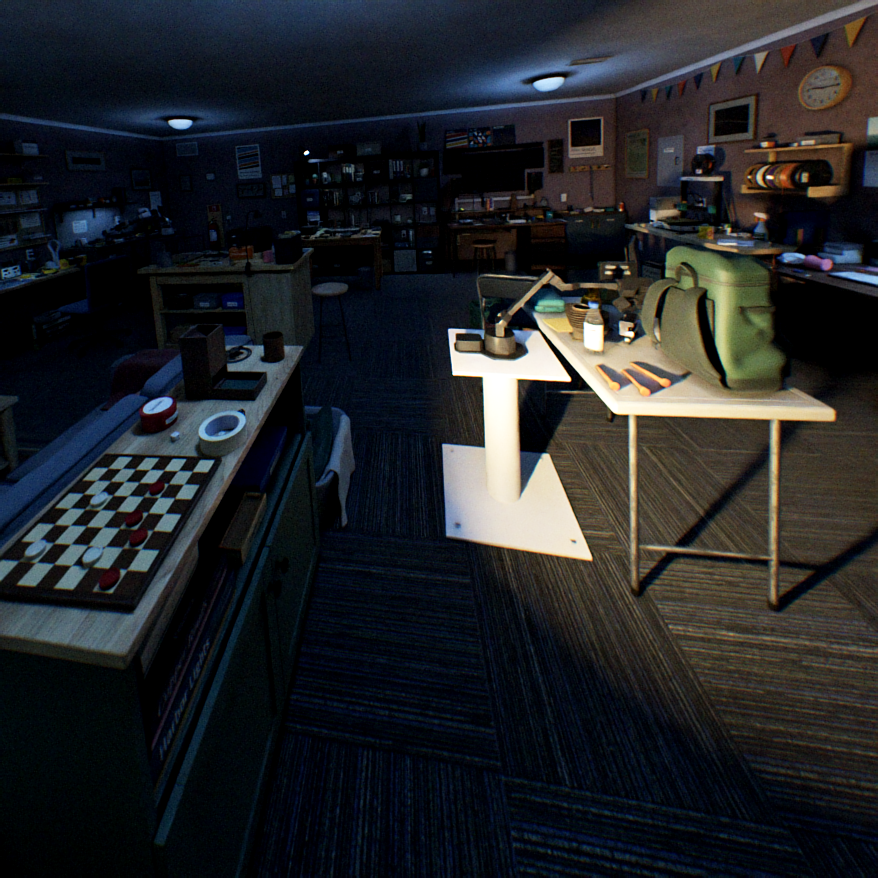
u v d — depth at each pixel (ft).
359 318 13.123
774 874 2.560
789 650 3.694
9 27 6.470
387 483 6.026
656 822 2.792
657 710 3.355
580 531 4.985
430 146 18.885
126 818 1.806
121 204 17.032
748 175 10.117
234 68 9.602
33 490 2.955
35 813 1.909
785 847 2.656
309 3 6.353
